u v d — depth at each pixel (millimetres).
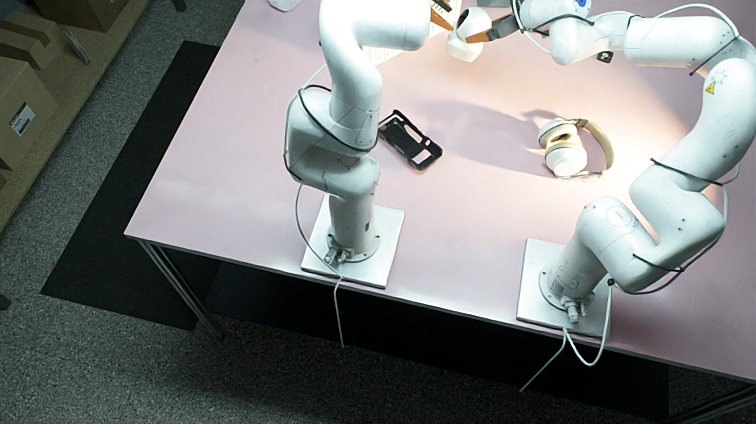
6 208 2131
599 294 1261
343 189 1059
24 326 2103
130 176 2424
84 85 2430
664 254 929
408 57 1633
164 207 1385
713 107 874
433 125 1512
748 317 1254
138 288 2173
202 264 2224
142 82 2690
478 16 1363
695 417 1523
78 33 2582
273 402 1973
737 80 847
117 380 2008
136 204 2356
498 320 1248
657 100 1558
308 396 1984
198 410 1959
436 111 1536
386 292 1279
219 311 1897
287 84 1580
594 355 1830
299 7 1733
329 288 1939
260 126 1508
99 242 2268
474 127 1510
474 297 1274
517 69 1612
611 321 1248
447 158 1460
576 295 1197
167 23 2885
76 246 2259
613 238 988
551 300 1243
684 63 974
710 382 2014
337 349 2066
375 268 1290
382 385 2004
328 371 2027
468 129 1506
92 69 2475
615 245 985
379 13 878
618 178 1432
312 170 1062
